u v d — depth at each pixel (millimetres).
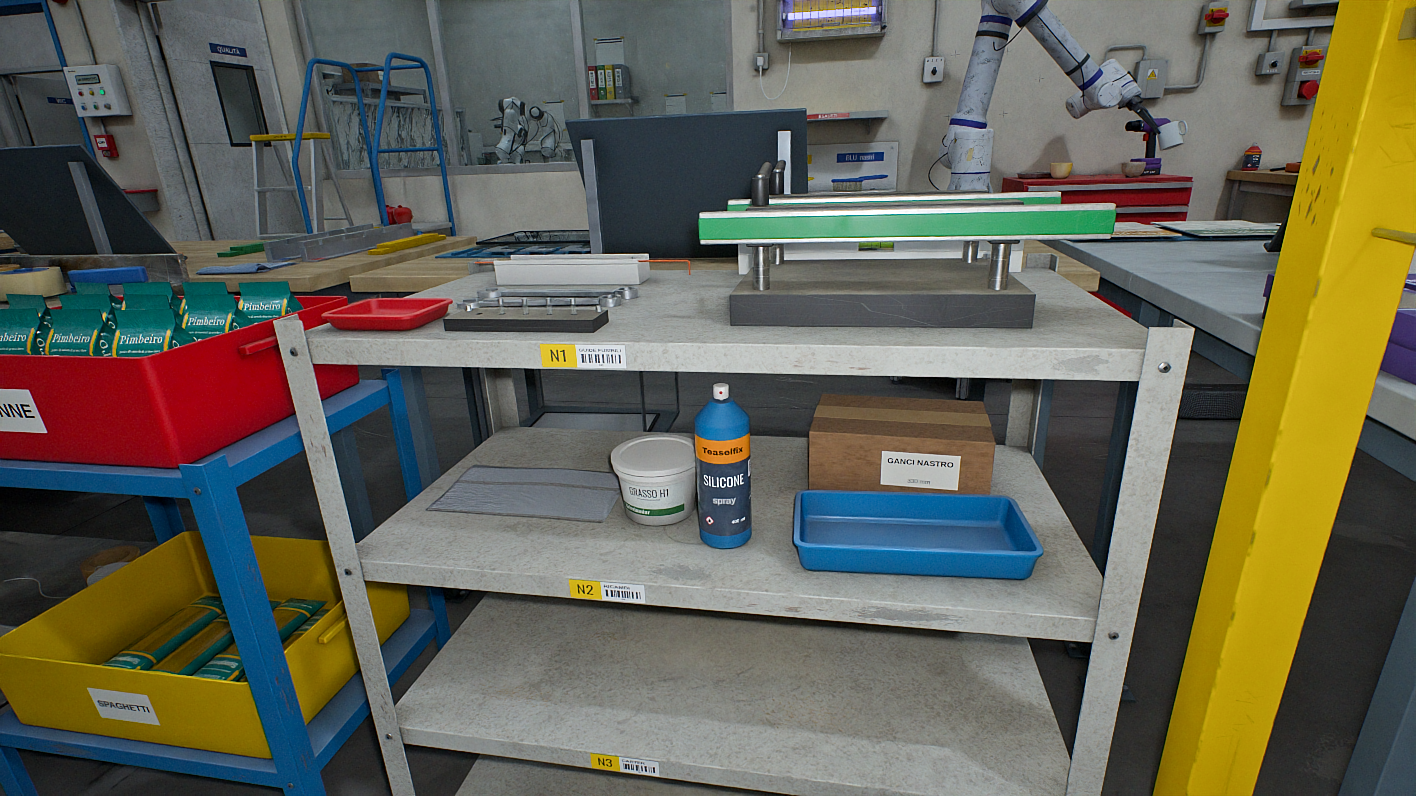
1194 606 1683
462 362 734
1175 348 597
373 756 1347
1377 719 692
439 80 3983
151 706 1045
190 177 4604
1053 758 855
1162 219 3035
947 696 957
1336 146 526
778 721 926
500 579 823
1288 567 622
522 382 3568
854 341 664
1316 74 3113
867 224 678
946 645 1054
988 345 634
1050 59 3343
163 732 1066
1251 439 624
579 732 920
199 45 4572
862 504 889
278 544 1378
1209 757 702
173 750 1071
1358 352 554
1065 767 842
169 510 1425
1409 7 475
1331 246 533
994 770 841
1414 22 469
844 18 3437
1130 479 642
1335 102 529
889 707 942
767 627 1109
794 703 955
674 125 1310
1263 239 1525
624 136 1342
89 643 1234
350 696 1166
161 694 1031
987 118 3477
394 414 1205
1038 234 653
